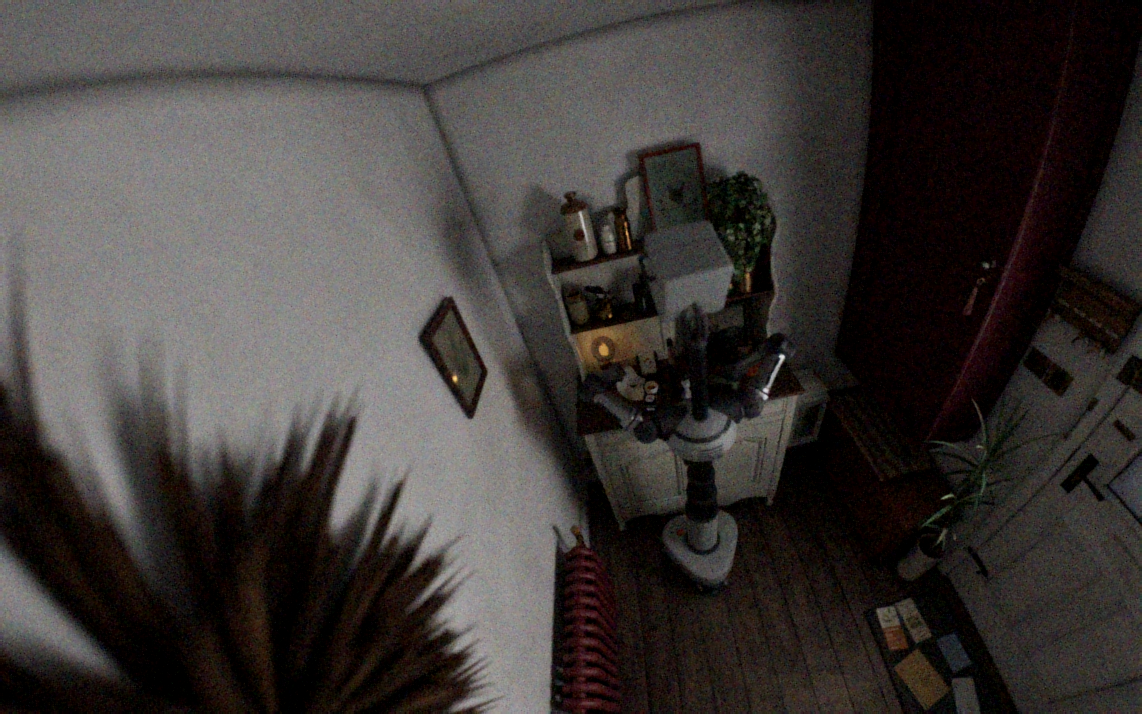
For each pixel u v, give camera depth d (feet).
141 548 0.823
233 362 1.316
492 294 4.773
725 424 3.733
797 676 4.520
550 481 5.699
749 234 4.075
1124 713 1.553
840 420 6.040
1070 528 2.573
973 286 2.915
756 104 3.680
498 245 4.845
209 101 1.198
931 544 4.336
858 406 6.153
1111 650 1.892
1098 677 1.966
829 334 5.824
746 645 5.085
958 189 2.775
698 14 3.098
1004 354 3.155
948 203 2.956
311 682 1.103
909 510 4.565
